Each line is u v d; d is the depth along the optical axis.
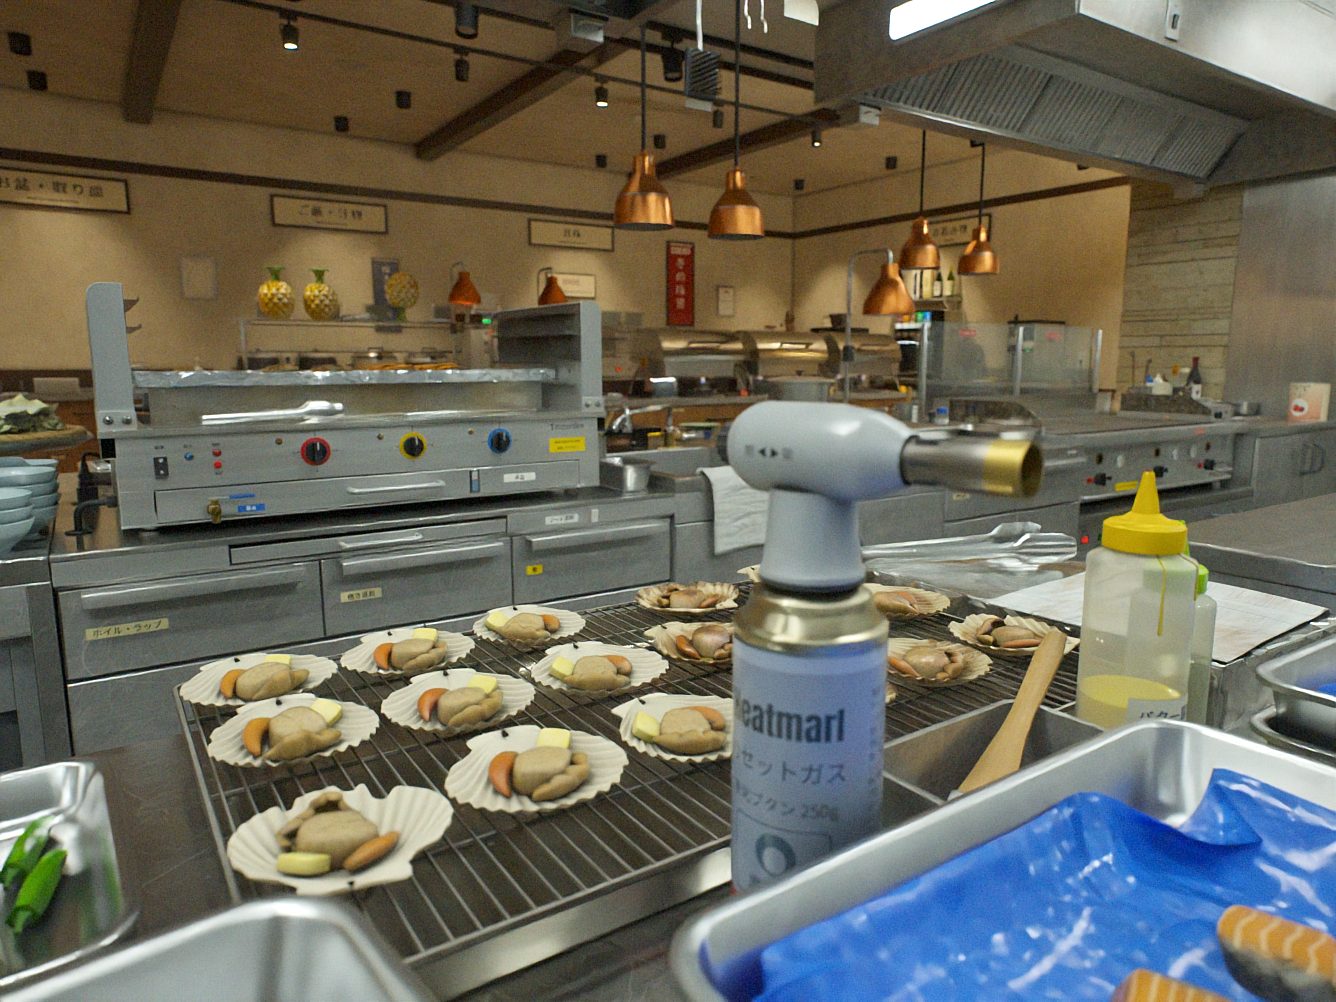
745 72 3.585
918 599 0.840
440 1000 0.374
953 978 0.337
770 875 0.377
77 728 1.396
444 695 0.572
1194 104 4.015
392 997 0.220
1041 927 0.368
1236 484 3.723
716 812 0.541
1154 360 4.939
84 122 6.119
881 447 0.338
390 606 1.659
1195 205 4.686
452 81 5.726
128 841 0.414
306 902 0.257
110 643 1.406
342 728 0.550
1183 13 2.540
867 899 0.343
